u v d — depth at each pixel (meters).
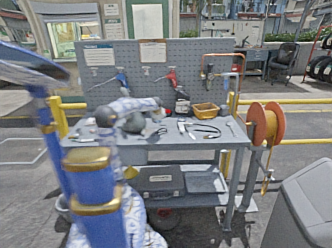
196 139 1.195
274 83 5.401
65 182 0.726
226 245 1.446
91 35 5.400
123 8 3.446
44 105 0.608
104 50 1.405
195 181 1.644
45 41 3.684
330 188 0.913
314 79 5.351
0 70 0.446
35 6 3.291
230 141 1.170
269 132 1.340
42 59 0.457
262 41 5.843
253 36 5.812
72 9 3.309
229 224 1.529
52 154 0.665
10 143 2.785
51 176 2.152
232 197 1.395
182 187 1.457
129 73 1.483
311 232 0.862
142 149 1.189
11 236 1.570
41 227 1.599
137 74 1.487
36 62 0.445
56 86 0.548
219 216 1.678
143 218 0.942
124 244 0.729
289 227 1.018
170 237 1.516
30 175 2.170
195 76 1.502
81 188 0.590
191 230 1.566
